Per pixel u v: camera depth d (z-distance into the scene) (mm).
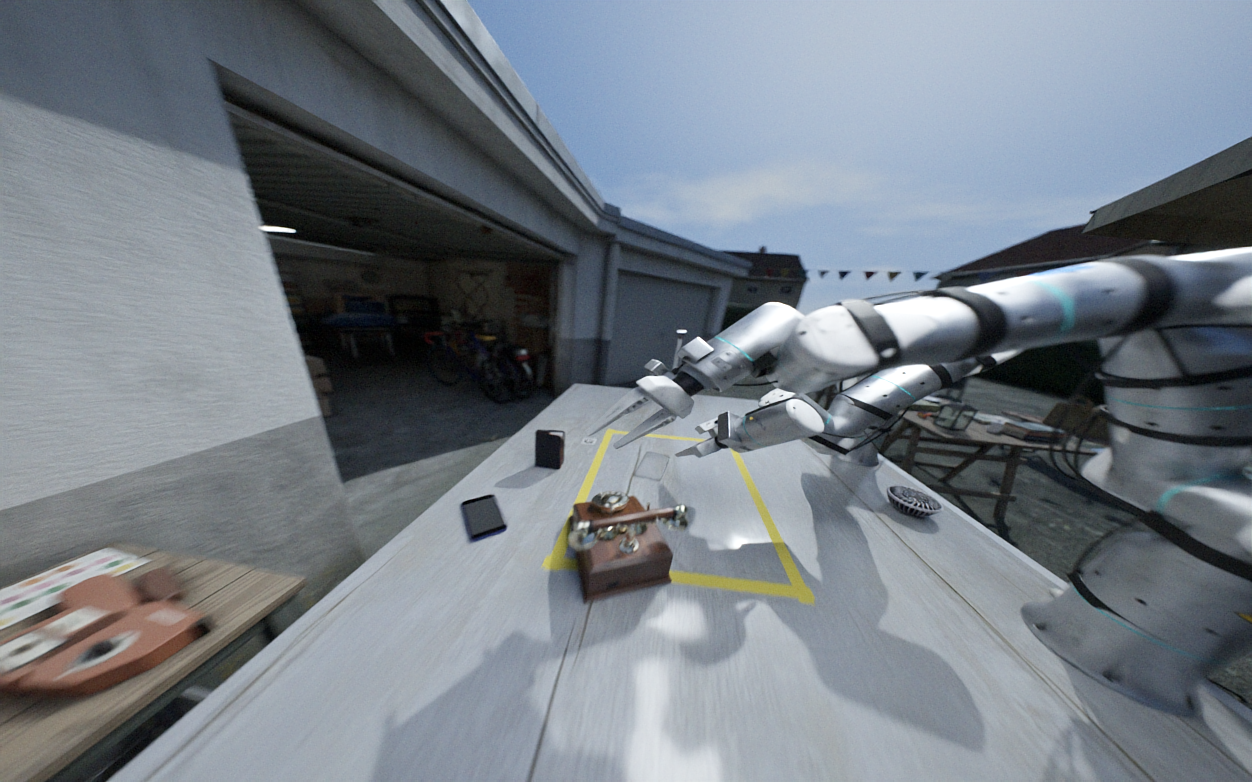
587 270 3157
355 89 907
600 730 349
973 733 371
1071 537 1795
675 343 5103
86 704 381
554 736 342
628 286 3868
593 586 490
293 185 1357
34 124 485
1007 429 1792
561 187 1906
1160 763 357
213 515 770
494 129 1258
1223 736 386
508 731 343
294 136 865
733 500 794
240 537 831
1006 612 535
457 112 1158
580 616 474
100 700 386
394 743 327
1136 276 281
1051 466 2750
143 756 306
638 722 358
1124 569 431
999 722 383
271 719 338
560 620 465
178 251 645
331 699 358
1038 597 570
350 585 495
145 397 637
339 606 462
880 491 889
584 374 3653
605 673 403
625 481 842
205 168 660
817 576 580
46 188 503
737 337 461
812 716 376
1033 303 293
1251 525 347
